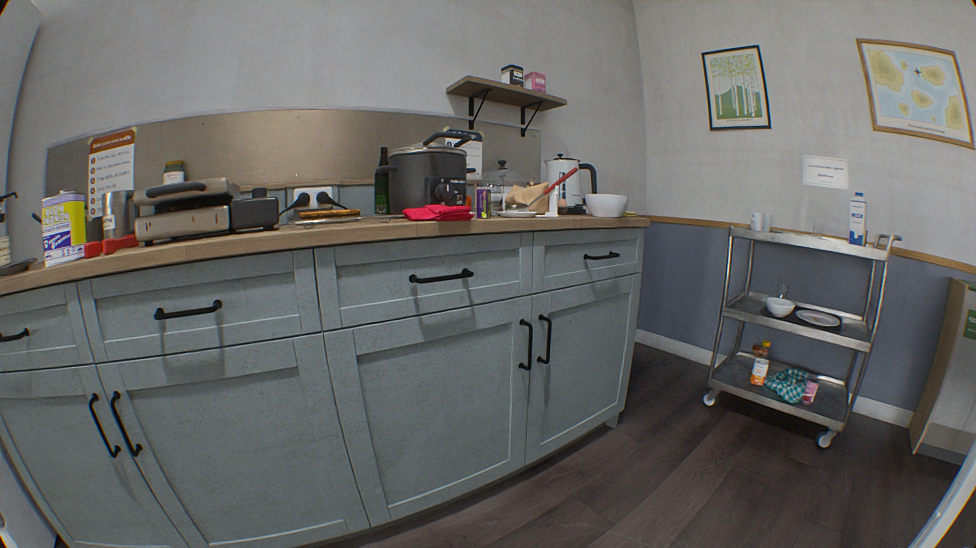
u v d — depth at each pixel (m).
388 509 0.779
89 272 0.322
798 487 0.762
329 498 0.686
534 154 1.565
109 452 0.324
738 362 1.554
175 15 0.596
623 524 0.849
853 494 0.583
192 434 0.488
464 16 1.237
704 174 1.780
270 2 0.799
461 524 0.896
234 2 0.719
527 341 0.949
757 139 1.449
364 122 1.116
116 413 0.348
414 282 0.743
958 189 0.425
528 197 0.966
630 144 1.985
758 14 1.181
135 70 0.571
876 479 0.569
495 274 0.860
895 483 0.478
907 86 0.557
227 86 0.810
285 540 0.612
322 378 0.646
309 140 1.020
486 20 1.298
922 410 0.579
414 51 1.159
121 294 0.381
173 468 0.454
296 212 0.929
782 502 0.730
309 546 0.714
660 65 1.850
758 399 1.177
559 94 1.600
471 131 1.363
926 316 0.676
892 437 0.709
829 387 1.105
